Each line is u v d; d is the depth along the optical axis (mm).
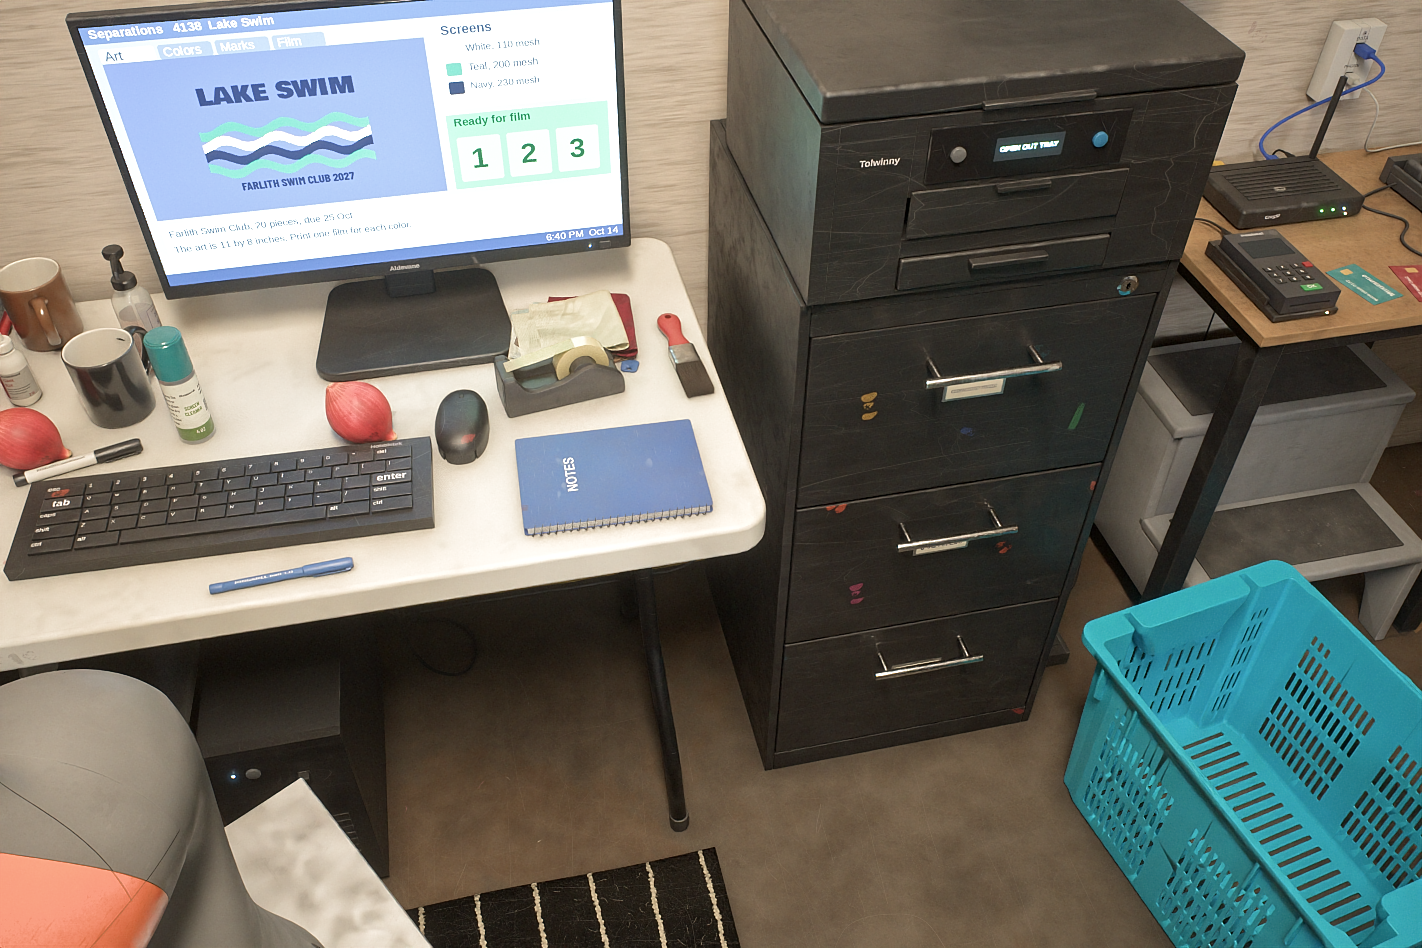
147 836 735
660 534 1300
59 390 1477
